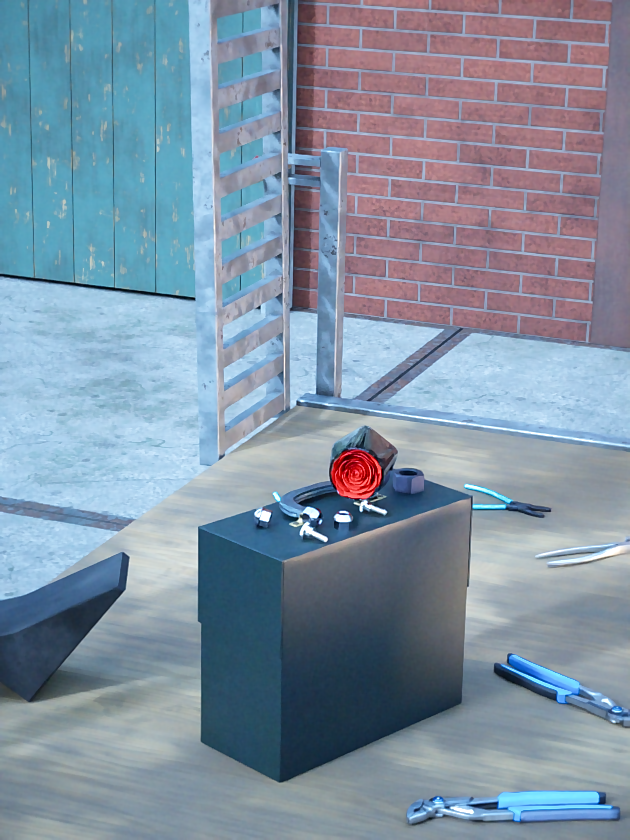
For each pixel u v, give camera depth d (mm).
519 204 6186
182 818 2314
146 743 2489
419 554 2481
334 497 2513
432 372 5888
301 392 5672
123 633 2803
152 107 6443
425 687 2553
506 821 2324
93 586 2577
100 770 2420
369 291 6453
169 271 6585
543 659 2750
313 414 3771
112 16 6412
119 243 6624
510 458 3553
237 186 3485
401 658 2505
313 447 3588
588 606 2929
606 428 5419
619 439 3629
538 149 6116
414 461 3527
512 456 3564
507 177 6177
